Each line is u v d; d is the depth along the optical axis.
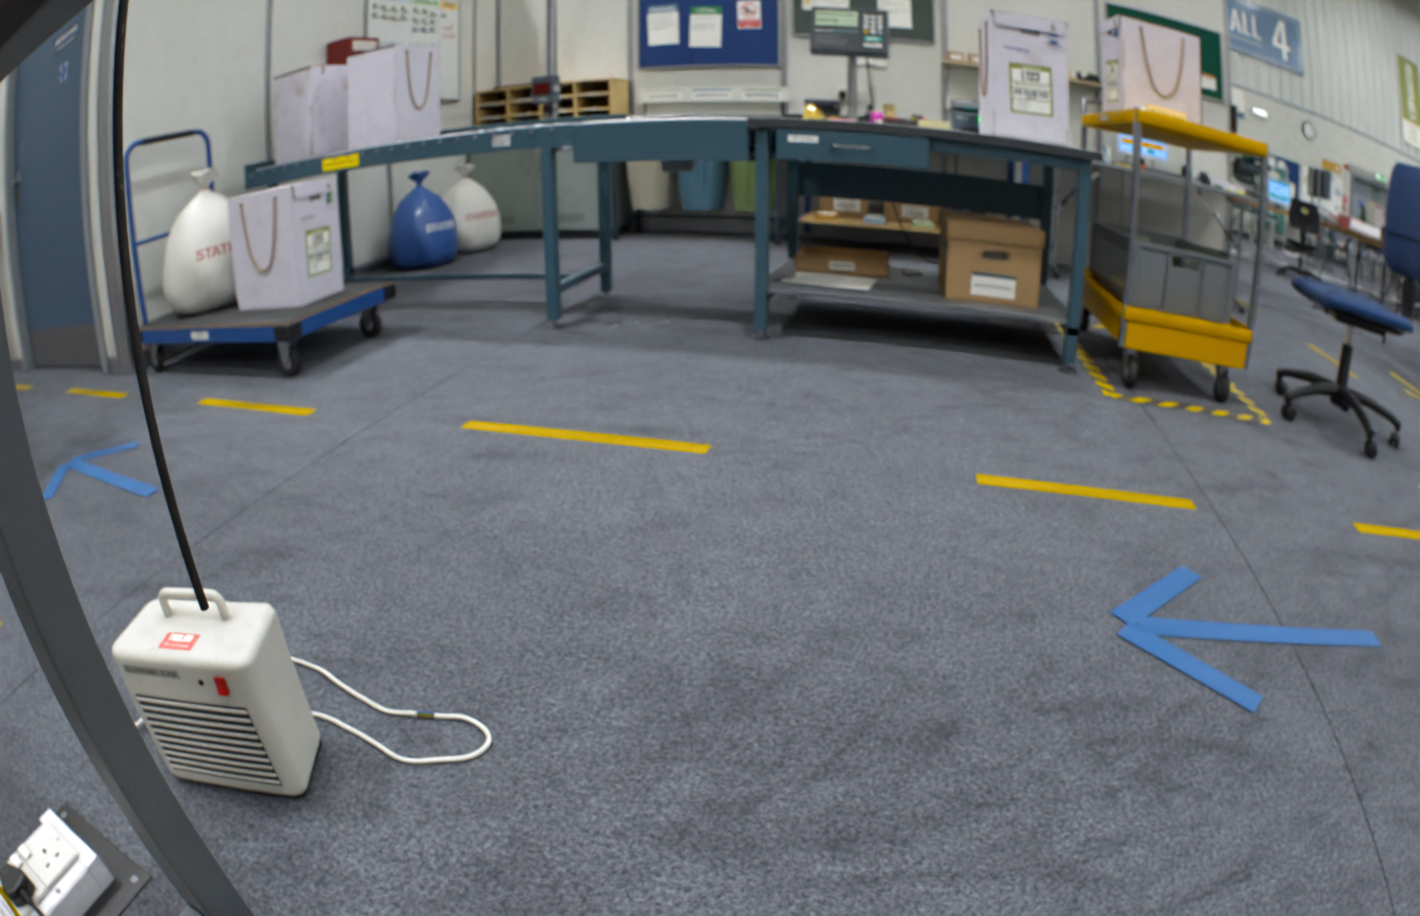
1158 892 0.592
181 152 2.486
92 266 2.318
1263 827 0.626
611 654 1.030
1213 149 1.952
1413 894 0.420
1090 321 2.929
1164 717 0.840
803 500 1.442
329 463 1.614
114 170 0.264
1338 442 1.741
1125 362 2.097
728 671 0.996
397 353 2.427
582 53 4.688
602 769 0.832
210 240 2.296
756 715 0.917
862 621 1.091
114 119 0.253
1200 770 0.740
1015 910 0.615
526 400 1.961
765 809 0.775
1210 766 0.742
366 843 0.700
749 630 1.079
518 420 1.831
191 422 1.901
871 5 4.060
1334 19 8.457
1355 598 1.010
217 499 1.446
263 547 1.268
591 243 4.587
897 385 2.060
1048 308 2.320
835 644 1.044
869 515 1.385
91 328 2.533
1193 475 1.527
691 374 2.137
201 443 1.747
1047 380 2.140
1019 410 1.896
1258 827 0.629
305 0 2.916
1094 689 0.913
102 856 0.580
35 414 2.099
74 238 2.369
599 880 0.685
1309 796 0.643
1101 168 3.737
